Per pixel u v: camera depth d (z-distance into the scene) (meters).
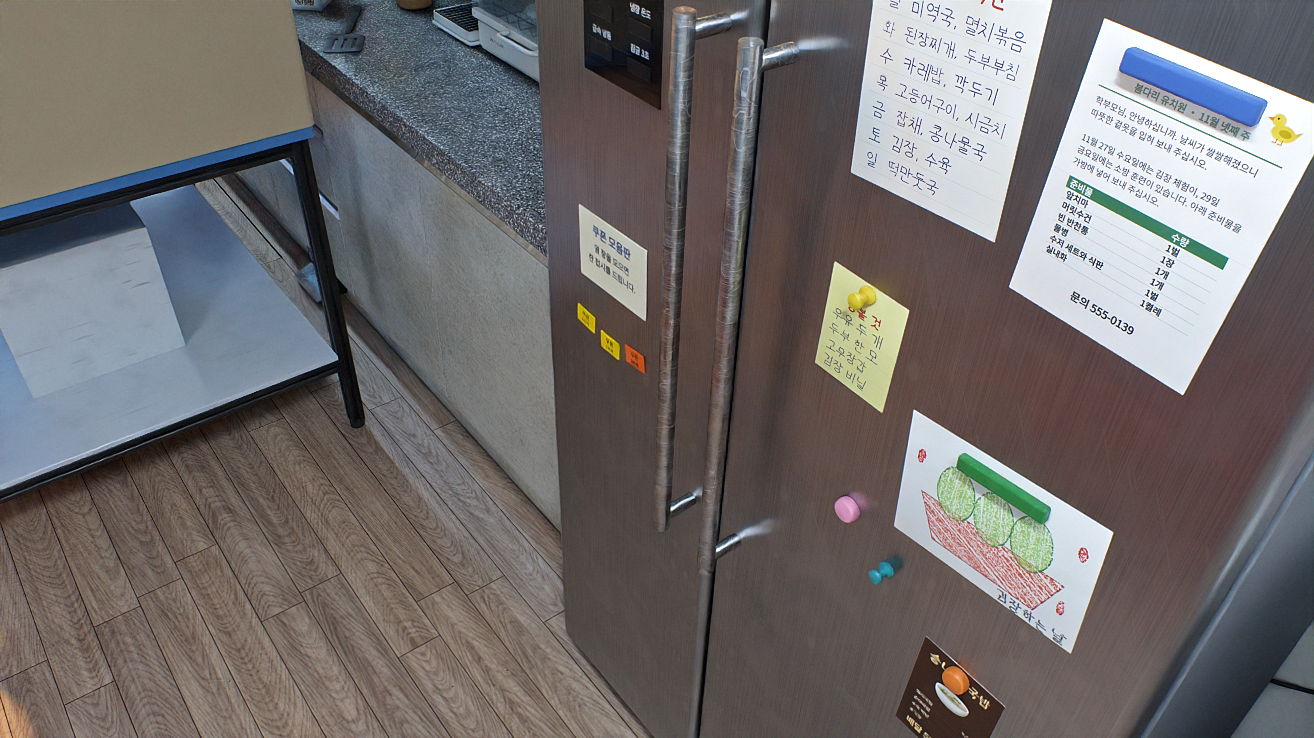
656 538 1.430
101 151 1.725
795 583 1.174
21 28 1.557
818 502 1.075
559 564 2.119
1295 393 0.618
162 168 1.811
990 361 0.809
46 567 2.069
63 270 2.037
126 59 1.675
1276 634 1.208
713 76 0.953
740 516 1.218
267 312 2.406
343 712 1.830
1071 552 0.814
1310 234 0.577
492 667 1.915
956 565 0.933
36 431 2.058
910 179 0.804
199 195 2.836
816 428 1.029
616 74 1.079
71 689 1.848
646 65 1.029
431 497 2.259
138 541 2.132
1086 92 0.656
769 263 0.991
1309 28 0.538
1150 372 0.695
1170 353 0.677
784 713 1.316
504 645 1.955
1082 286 0.713
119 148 1.741
